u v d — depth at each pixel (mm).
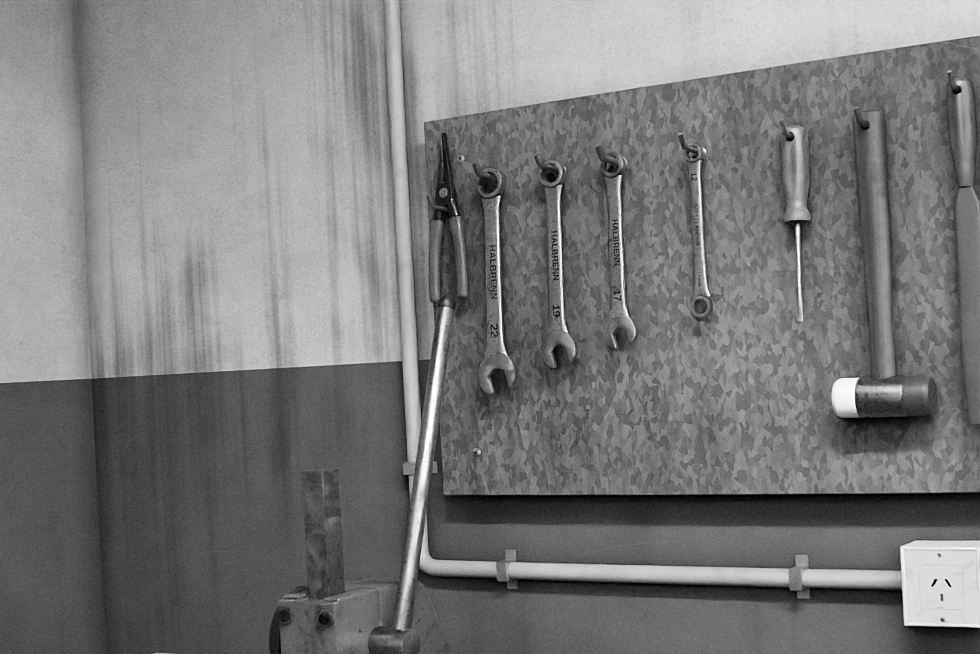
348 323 1861
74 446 2072
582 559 1682
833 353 1486
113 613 2086
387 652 1366
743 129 1539
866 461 1467
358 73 1854
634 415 1606
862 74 1470
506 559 1731
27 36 2047
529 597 1720
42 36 2070
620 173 1595
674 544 1621
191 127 2006
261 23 1940
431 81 1795
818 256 1495
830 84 1488
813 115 1498
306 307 1897
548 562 1706
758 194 1530
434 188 1746
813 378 1498
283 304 1918
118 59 2082
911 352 1444
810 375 1499
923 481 1436
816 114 1496
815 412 1496
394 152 1797
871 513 1503
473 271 1717
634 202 1606
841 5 1520
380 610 1399
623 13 1656
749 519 1574
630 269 1609
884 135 1437
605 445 1625
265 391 1934
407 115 1814
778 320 1518
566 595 1693
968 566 1402
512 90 1734
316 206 1889
